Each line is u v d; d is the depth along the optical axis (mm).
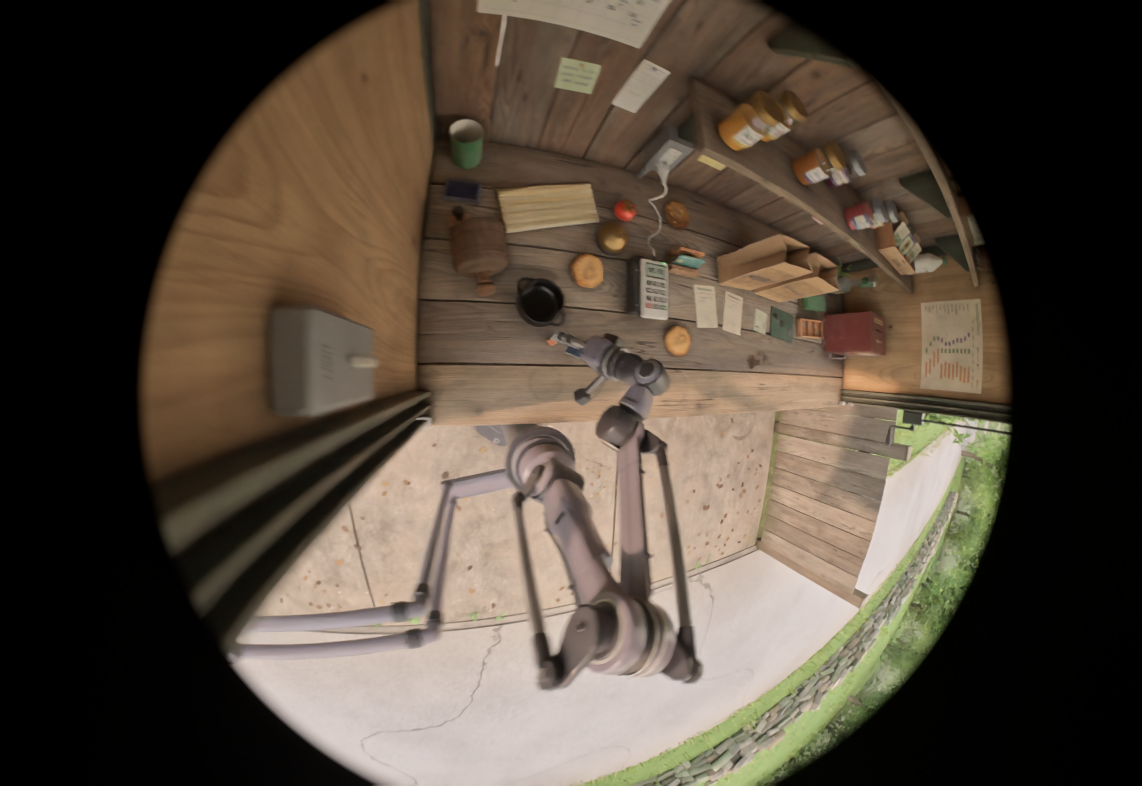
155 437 54
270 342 135
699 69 349
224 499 72
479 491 632
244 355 114
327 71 111
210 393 89
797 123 416
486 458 1490
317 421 203
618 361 486
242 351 112
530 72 384
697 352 815
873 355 963
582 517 376
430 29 258
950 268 607
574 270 666
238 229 93
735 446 2067
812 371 1031
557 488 451
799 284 737
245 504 107
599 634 191
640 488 358
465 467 1459
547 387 683
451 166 557
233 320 103
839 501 1631
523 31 291
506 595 1591
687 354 804
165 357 60
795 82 314
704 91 374
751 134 346
